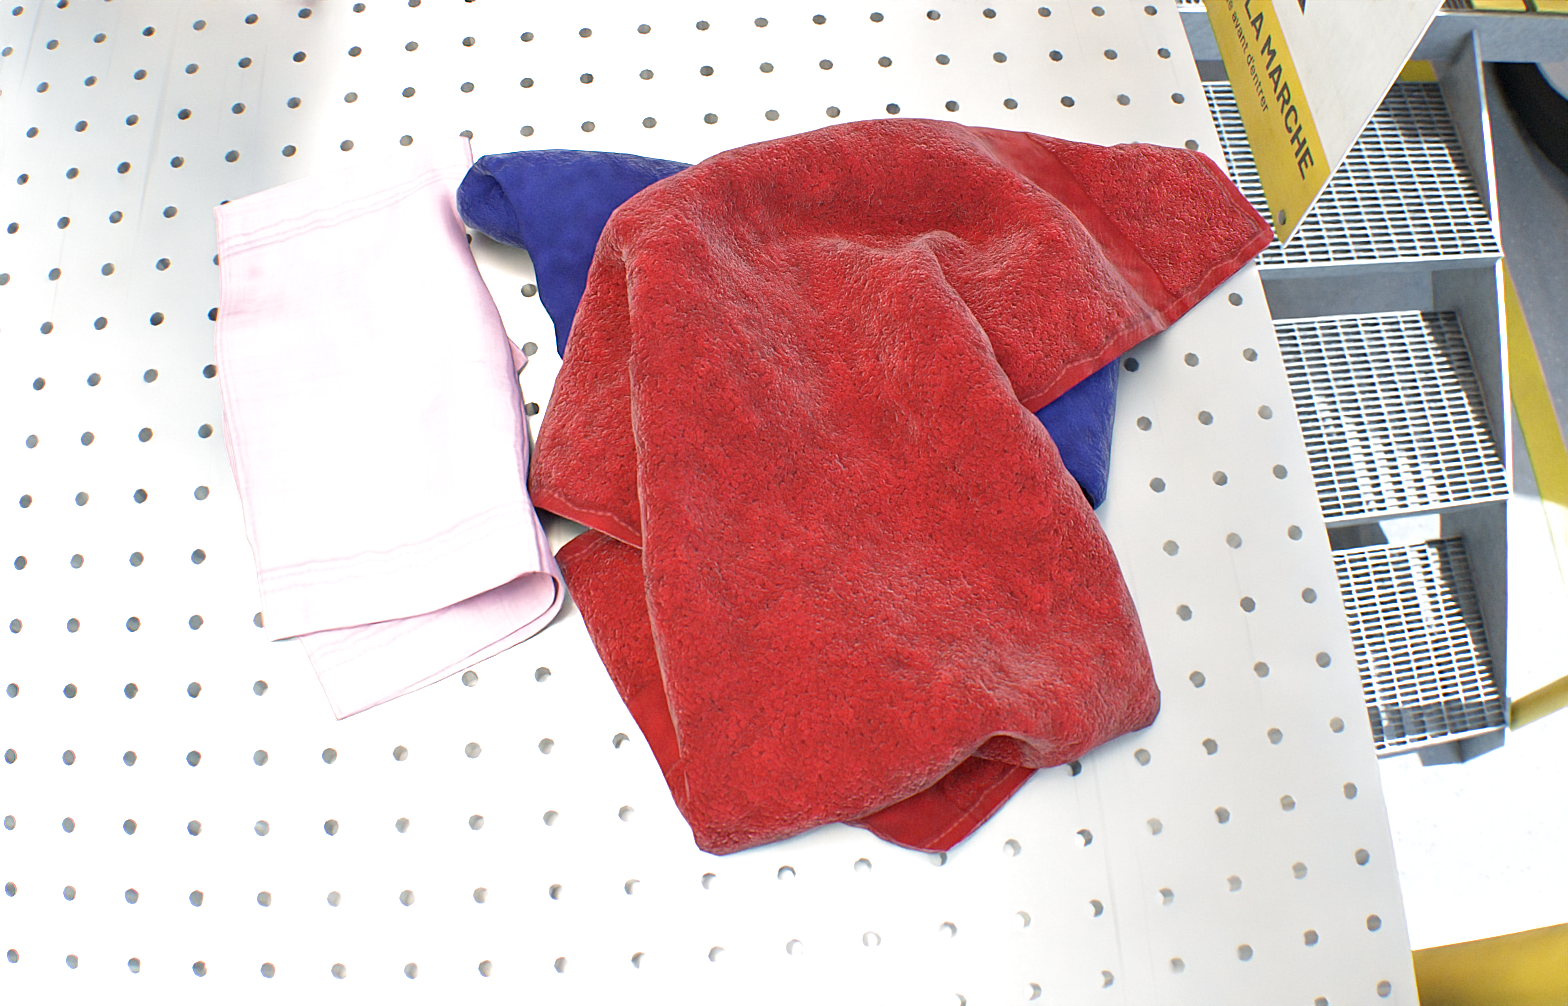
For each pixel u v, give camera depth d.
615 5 0.602
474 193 0.520
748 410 0.472
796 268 0.514
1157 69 0.604
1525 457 2.102
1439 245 1.740
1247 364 0.540
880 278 0.498
